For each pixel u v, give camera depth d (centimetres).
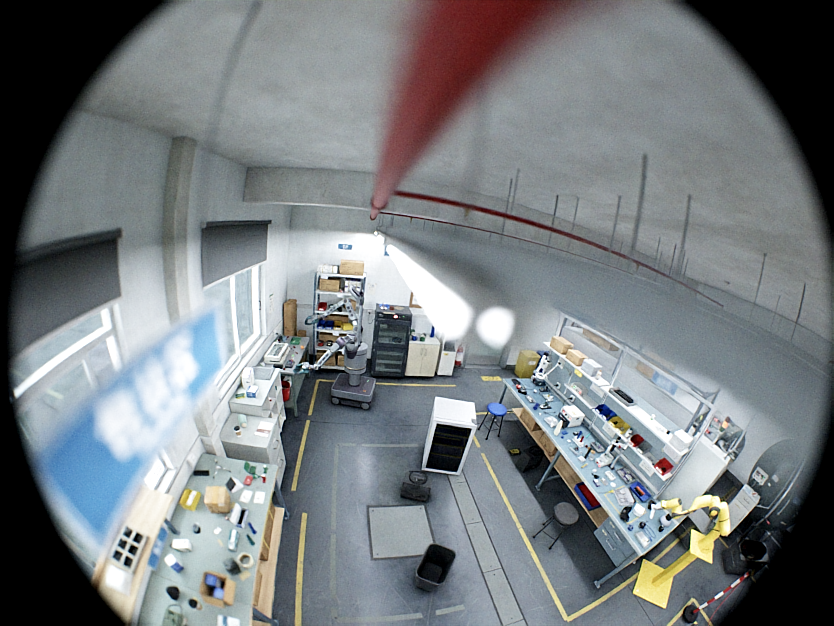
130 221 82.2
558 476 292.9
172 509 110.4
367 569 177.6
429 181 255.4
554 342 366.9
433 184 261.2
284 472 260.5
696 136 41.6
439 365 536.5
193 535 102.3
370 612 137.8
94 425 15.7
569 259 16.3
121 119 46.0
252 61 47.2
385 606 145.6
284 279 433.8
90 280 59.6
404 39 10.7
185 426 151.5
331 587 152.6
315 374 470.7
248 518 134.0
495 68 10.2
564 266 16.8
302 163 209.2
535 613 139.2
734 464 249.3
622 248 337.0
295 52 47.7
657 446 198.8
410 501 261.9
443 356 530.6
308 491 246.0
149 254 105.6
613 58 32.0
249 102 76.8
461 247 37.0
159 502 80.1
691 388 7.7
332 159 194.5
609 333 12.8
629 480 208.7
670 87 30.3
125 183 69.3
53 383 38.5
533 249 20.5
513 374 599.4
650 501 174.8
